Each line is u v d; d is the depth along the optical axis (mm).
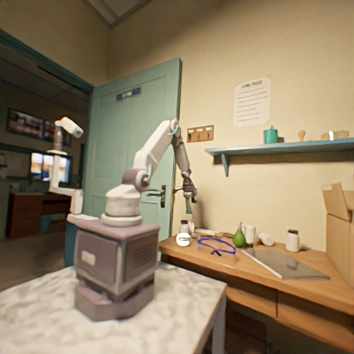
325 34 904
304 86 933
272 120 1003
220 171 1150
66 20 1550
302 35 957
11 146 3241
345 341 462
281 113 981
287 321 529
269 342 940
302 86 938
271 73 1024
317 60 913
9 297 473
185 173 830
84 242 471
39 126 5014
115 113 1583
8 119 3247
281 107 983
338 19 881
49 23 1440
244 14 1136
